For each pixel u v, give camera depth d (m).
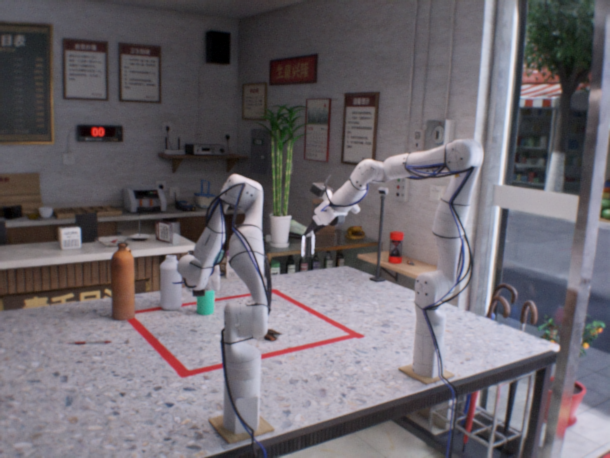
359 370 1.844
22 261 2.322
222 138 5.020
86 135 4.380
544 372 2.120
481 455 2.836
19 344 1.930
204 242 1.721
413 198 3.247
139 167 4.682
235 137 5.090
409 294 2.694
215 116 4.953
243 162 5.021
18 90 4.085
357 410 1.595
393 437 3.057
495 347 2.084
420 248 3.228
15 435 1.371
